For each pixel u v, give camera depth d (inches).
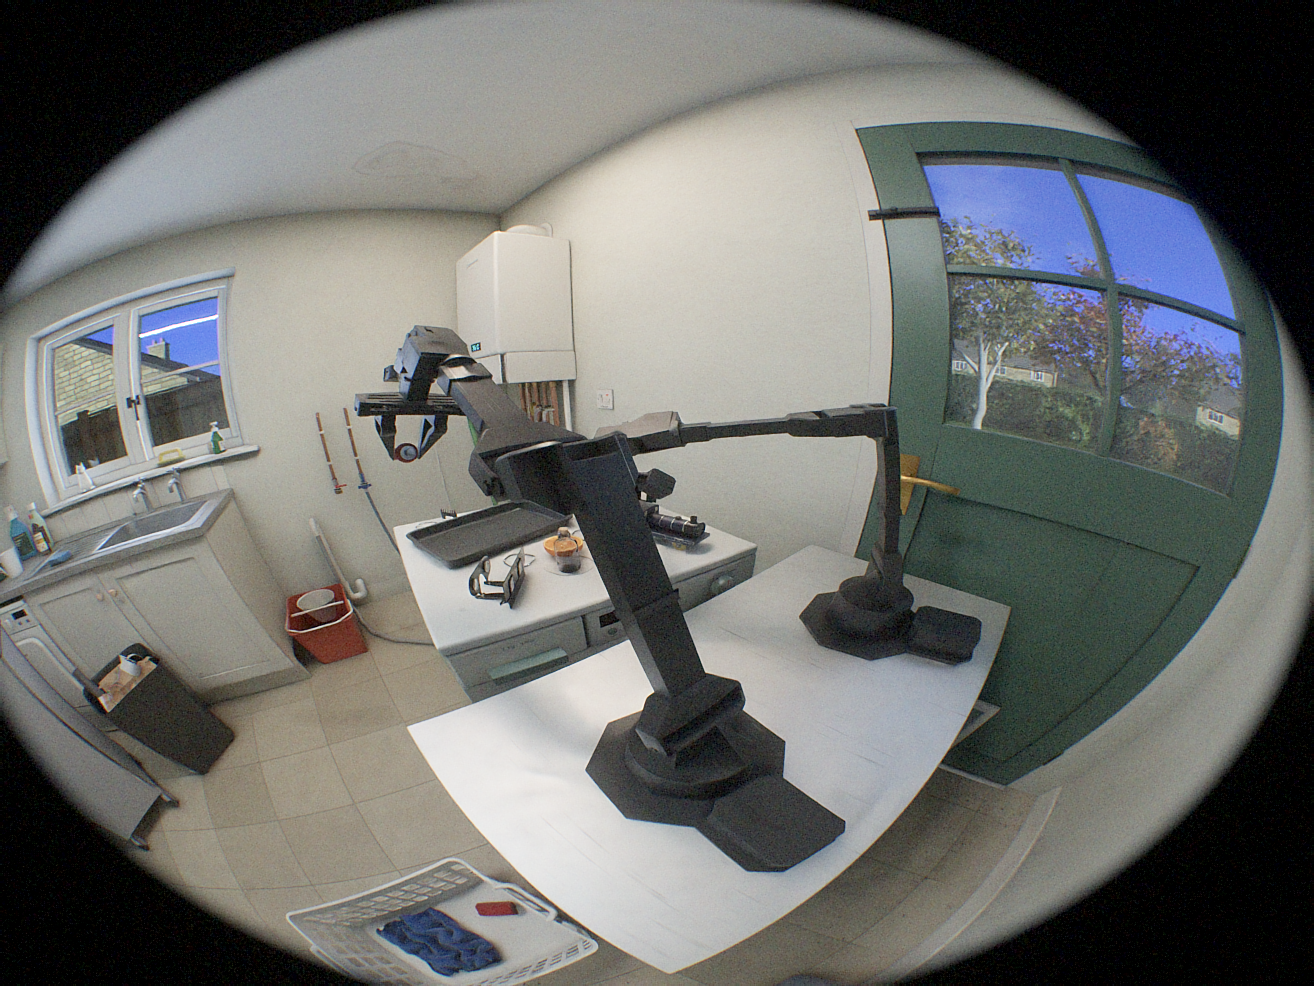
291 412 50.08
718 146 23.44
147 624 25.66
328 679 46.40
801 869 7.10
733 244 29.86
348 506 61.89
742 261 30.26
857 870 16.65
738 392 37.30
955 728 12.97
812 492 35.33
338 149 18.85
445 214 49.19
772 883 6.60
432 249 51.94
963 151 10.00
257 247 32.39
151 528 34.31
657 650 10.80
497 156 31.75
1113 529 15.80
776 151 20.43
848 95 10.68
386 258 48.03
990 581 24.84
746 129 20.09
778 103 15.46
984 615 21.70
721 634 23.36
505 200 48.73
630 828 10.20
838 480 32.93
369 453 61.45
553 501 10.36
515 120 22.32
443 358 14.27
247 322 38.72
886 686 17.16
